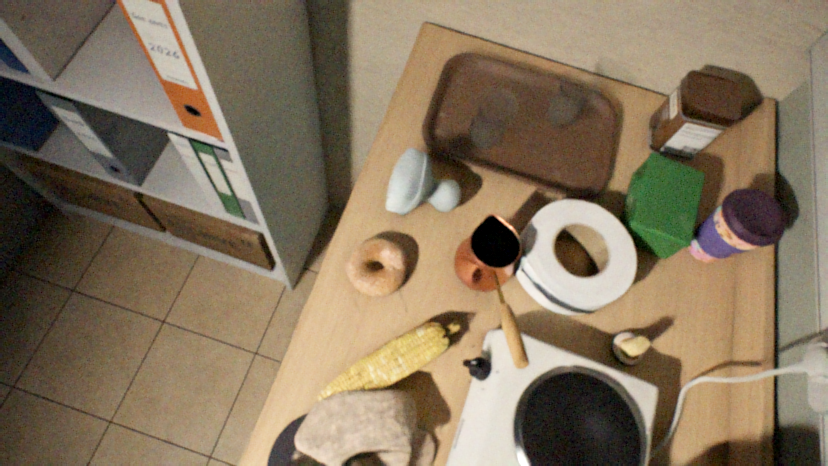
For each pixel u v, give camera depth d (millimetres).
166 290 1573
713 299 737
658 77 870
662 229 705
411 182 674
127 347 1495
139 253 1612
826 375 489
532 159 803
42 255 1582
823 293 571
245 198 1078
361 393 599
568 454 568
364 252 689
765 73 801
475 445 579
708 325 720
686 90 746
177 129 869
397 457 587
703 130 761
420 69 861
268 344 1534
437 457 620
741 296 724
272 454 599
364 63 1068
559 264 679
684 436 655
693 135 775
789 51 757
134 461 1378
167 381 1467
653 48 823
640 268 747
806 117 759
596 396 597
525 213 767
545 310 708
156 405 1439
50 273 1562
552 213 708
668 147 812
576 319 706
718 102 739
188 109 813
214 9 652
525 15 843
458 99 838
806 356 509
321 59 1099
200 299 1570
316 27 1018
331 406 595
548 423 580
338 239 723
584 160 811
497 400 597
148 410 1432
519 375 611
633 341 654
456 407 645
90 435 1394
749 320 691
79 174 1337
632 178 796
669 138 794
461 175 784
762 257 707
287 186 1199
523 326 696
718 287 745
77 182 1357
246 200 1087
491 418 588
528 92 857
